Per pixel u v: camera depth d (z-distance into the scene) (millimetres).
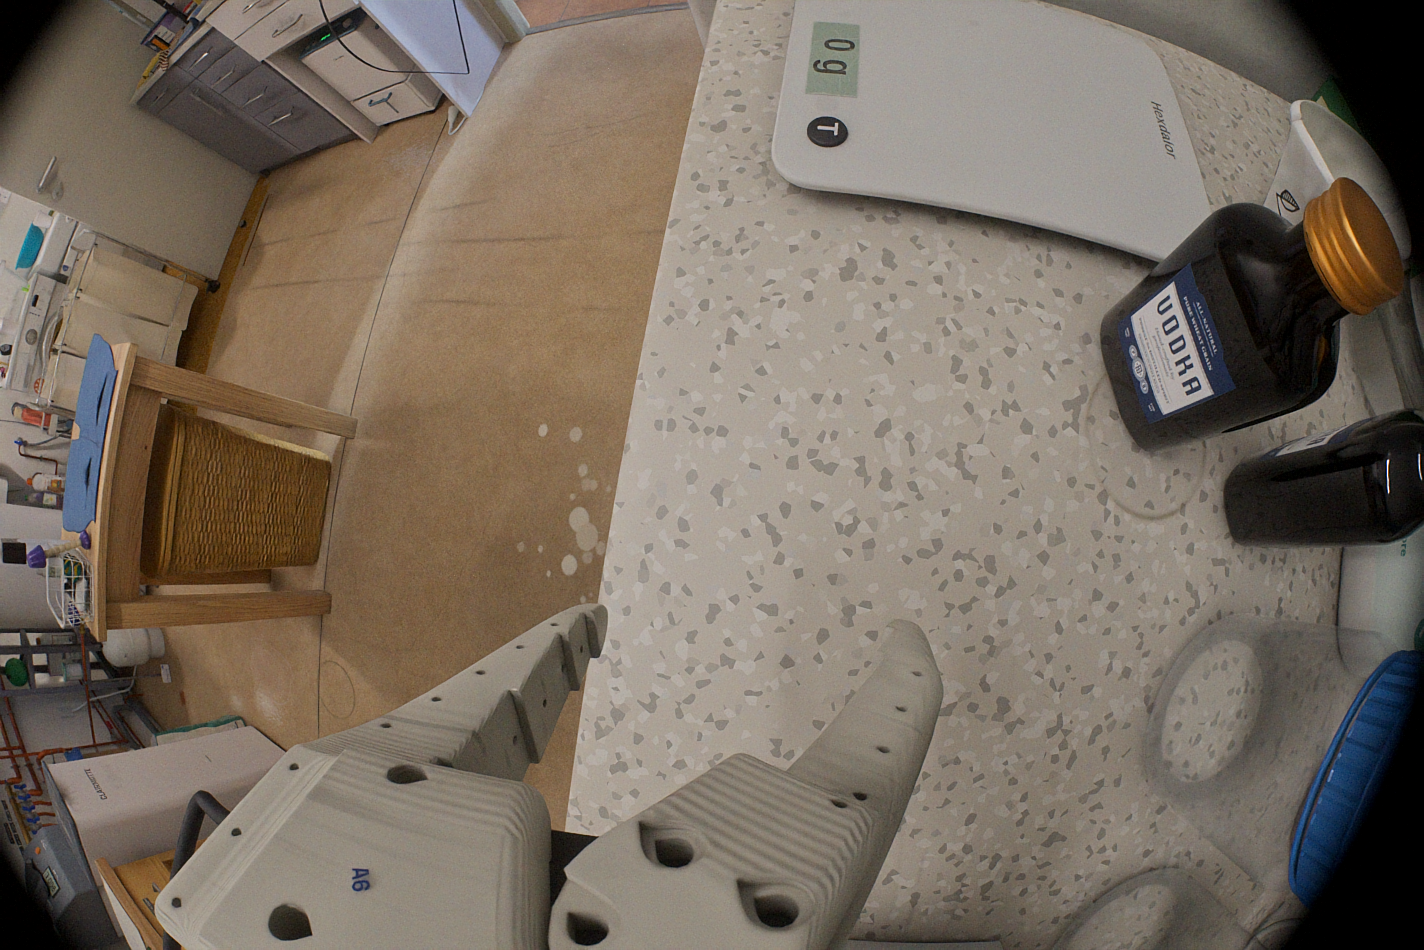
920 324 201
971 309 196
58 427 1850
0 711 895
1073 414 180
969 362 194
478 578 1230
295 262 1611
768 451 211
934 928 164
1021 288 191
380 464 1354
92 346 784
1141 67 161
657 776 206
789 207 221
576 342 1235
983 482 188
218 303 1758
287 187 1733
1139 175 161
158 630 1666
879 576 195
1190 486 161
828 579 199
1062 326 185
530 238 1313
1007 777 169
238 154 1559
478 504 1252
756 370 216
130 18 809
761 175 226
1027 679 173
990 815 168
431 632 1250
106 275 1205
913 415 198
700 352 223
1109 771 156
